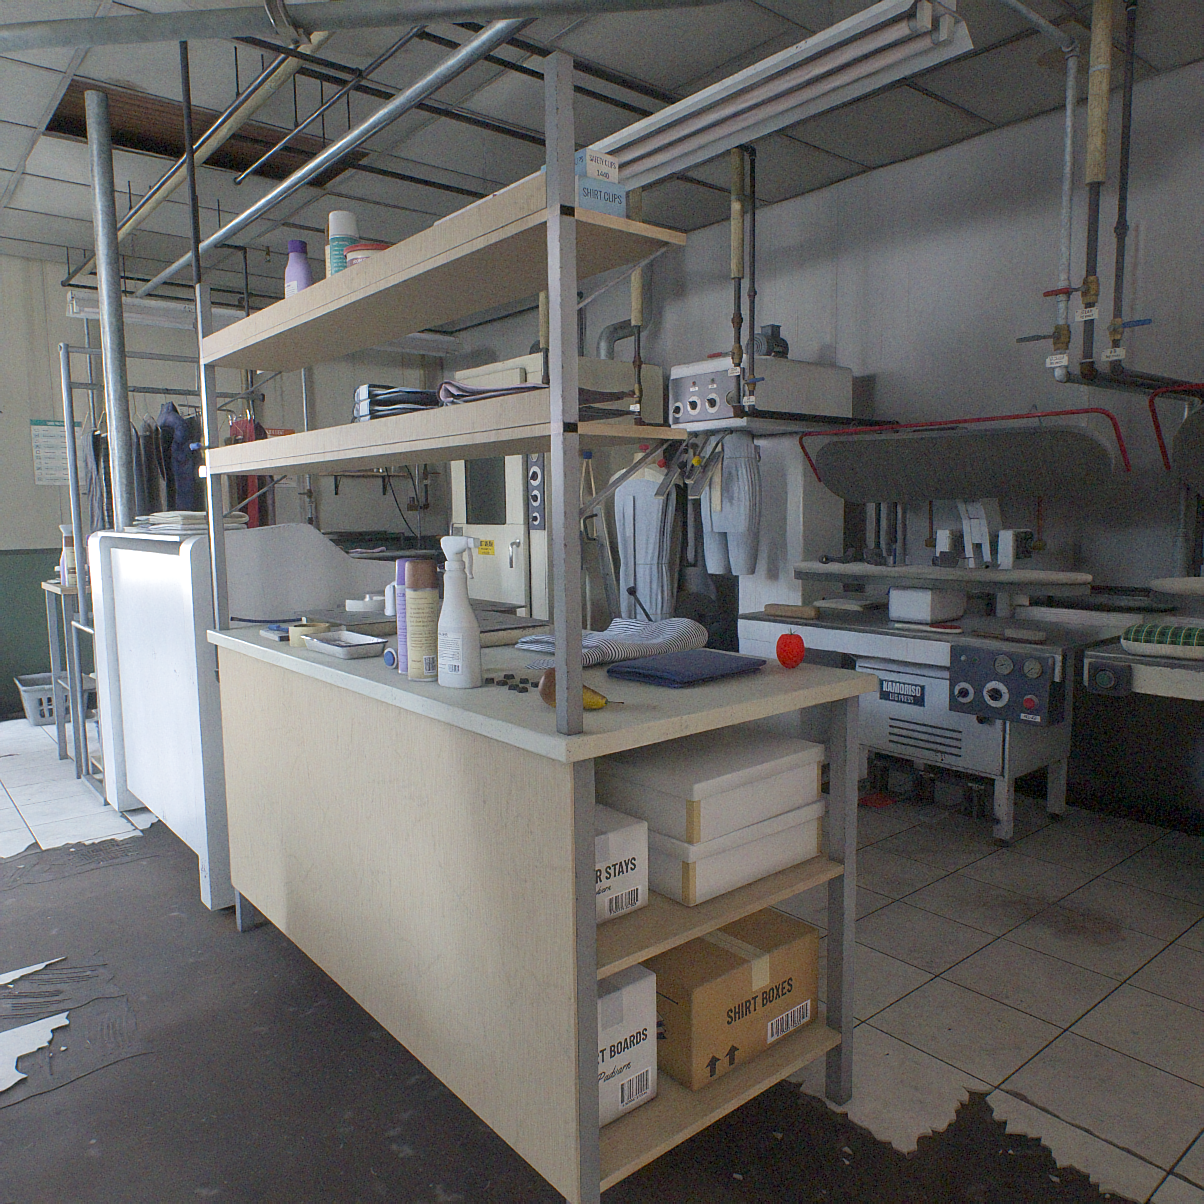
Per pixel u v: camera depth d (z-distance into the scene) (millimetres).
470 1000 1652
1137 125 3455
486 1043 1620
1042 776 3928
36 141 3860
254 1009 2290
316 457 1986
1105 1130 1810
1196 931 2638
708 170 4281
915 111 3641
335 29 1239
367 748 1906
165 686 3149
